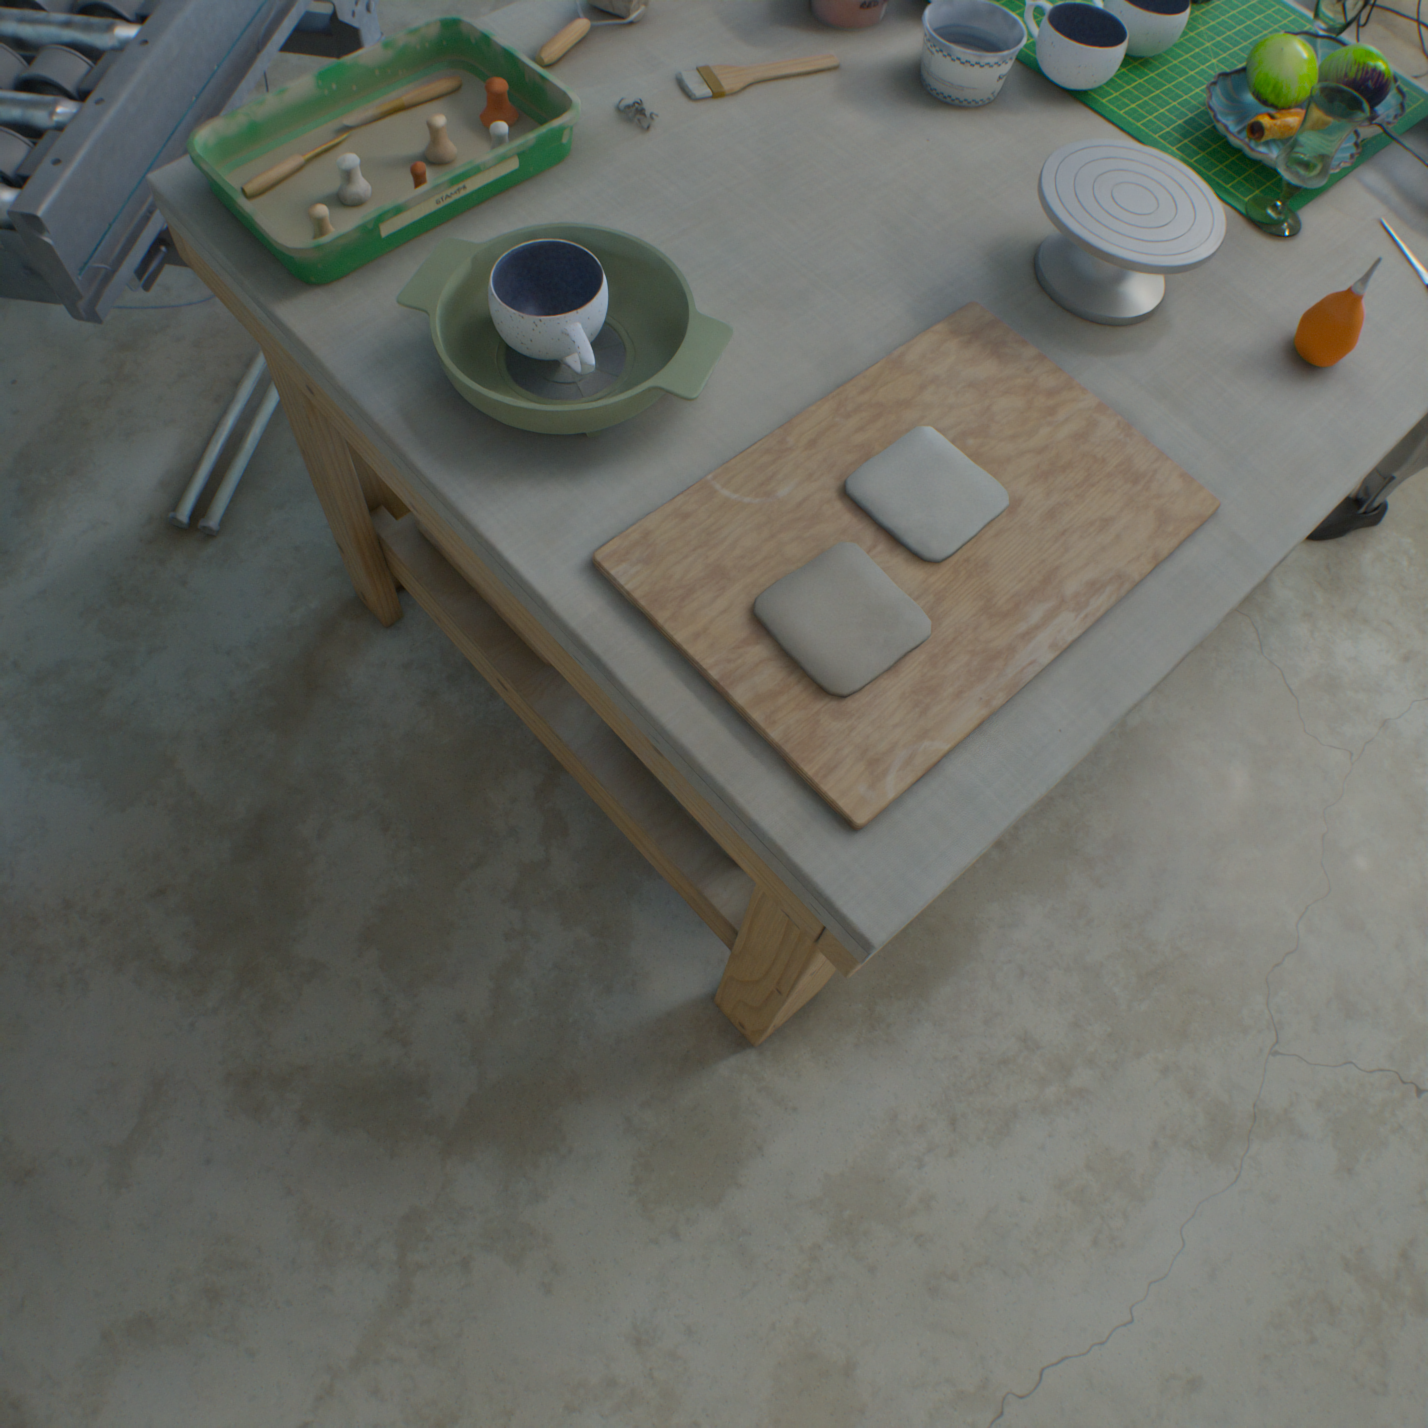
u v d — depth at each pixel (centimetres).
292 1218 145.6
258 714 177.1
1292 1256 149.1
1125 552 93.4
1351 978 167.3
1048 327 105.7
